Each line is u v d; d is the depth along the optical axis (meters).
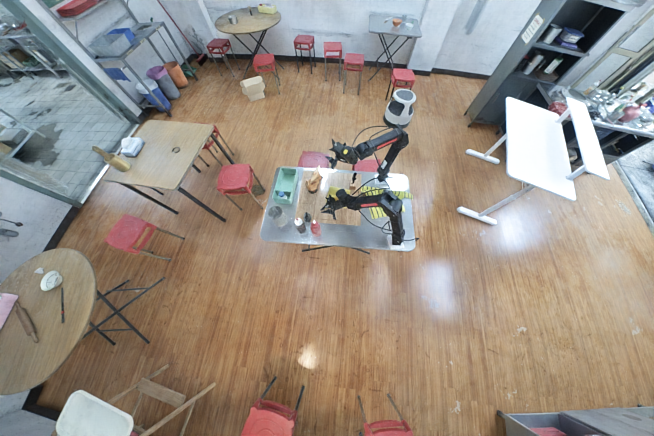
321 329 1.595
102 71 2.059
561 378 1.429
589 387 1.390
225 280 1.746
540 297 1.713
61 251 1.088
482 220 2.023
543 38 1.666
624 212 2.139
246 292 1.707
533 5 2.249
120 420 0.770
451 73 3.247
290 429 0.976
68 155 2.375
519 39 1.822
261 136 2.523
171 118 2.673
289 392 1.404
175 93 2.805
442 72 3.254
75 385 1.344
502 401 1.376
